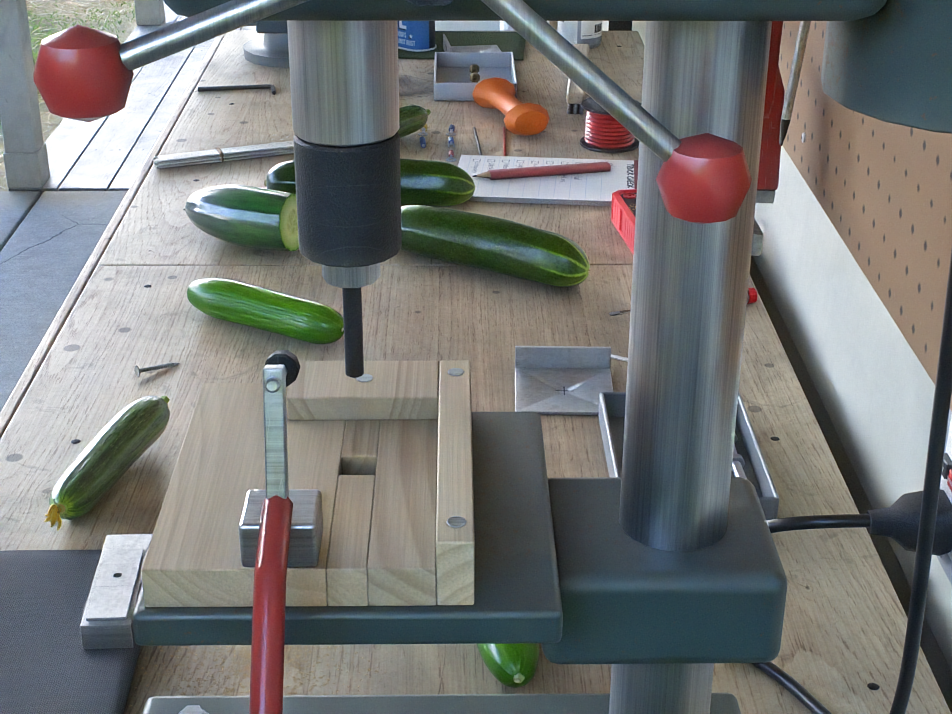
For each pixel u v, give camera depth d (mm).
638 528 653
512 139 1827
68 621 928
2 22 4090
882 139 918
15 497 1072
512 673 860
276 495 572
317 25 551
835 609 955
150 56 474
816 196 1086
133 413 1108
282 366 566
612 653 646
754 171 586
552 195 1631
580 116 1915
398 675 893
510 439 713
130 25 6100
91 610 906
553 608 590
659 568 637
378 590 588
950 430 807
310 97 565
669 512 641
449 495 610
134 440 1093
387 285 1421
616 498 688
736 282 601
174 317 1352
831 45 574
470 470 628
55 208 4162
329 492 634
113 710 851
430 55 2172
